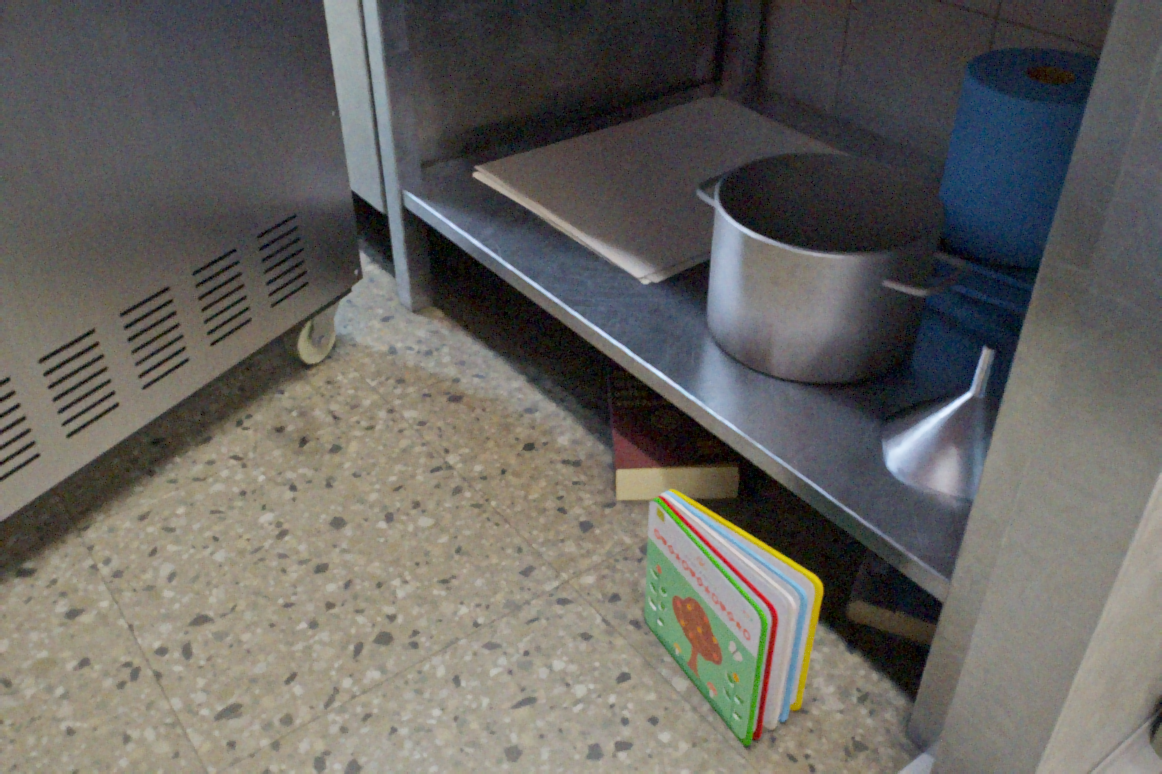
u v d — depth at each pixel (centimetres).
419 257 156.0
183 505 126.3
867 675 106.0
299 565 118.4
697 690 104.7
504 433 136.9
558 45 159.0
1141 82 60.9
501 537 121.8
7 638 110.3
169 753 99.2
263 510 125.6
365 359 150.3
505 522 123.8
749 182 119.5
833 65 169.2
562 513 124.9
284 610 113.2
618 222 139.1
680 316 121.8
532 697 104.1
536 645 109.2
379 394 143.7
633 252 132.7
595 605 113.5
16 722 102.1
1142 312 61.0
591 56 163.7
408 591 115.3
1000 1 142.7
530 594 114.8
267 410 141.0
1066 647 74.5
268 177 126.5
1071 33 136.3
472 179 150.7
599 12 160.7
